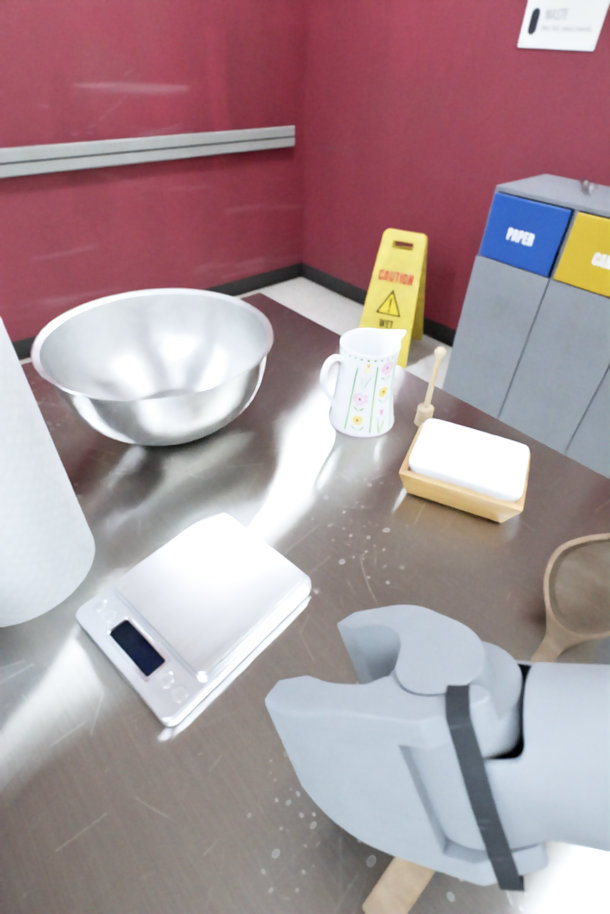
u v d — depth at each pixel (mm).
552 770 174
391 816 215
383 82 2335
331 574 442
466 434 534
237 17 2276
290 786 316
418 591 432
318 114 2700
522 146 2000
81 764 321
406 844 216
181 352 664
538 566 458
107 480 522
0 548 342
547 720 182
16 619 390
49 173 2095
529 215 1711
